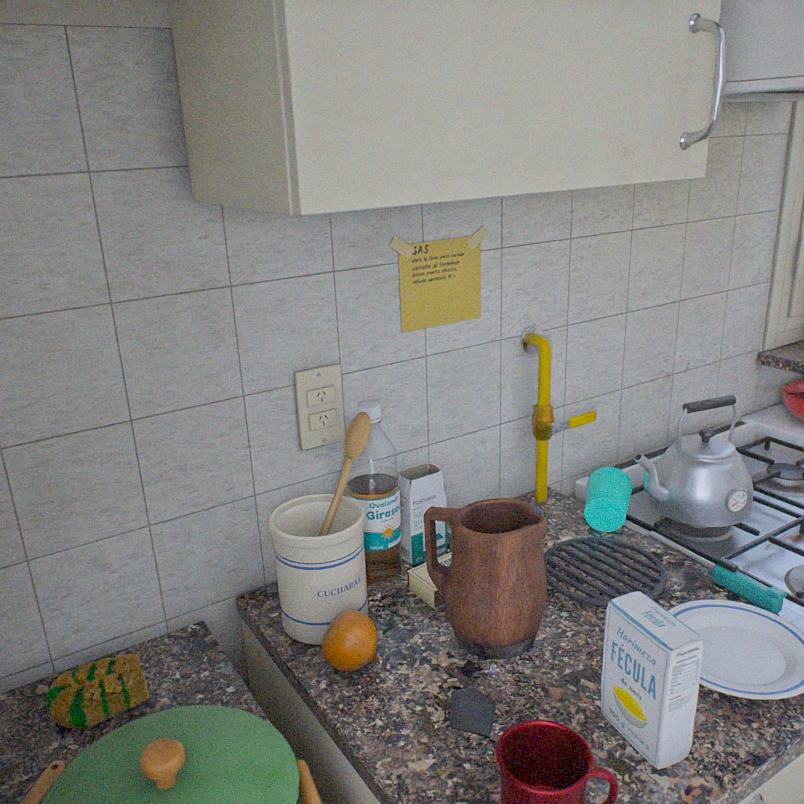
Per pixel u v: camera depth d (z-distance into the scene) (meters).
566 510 1.304
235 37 0.696
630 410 1.470
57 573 0.946
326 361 1.073
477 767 0.783
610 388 1.420
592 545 1.159
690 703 0.755
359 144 0.673
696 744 0.800
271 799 0.562
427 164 0.716
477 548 0.895
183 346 0.955
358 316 1.081
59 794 0.575
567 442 1.396
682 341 1.500
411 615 1.037
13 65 0.776
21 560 0.917
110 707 0.880
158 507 0.995
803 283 1.646
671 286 1.436
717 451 1.234
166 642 1.032
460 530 0.911
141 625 1.028
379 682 0.912
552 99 0.775
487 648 0.933
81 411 0.908
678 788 0.748
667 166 0.894
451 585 0.946
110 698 0.883
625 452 1.497
